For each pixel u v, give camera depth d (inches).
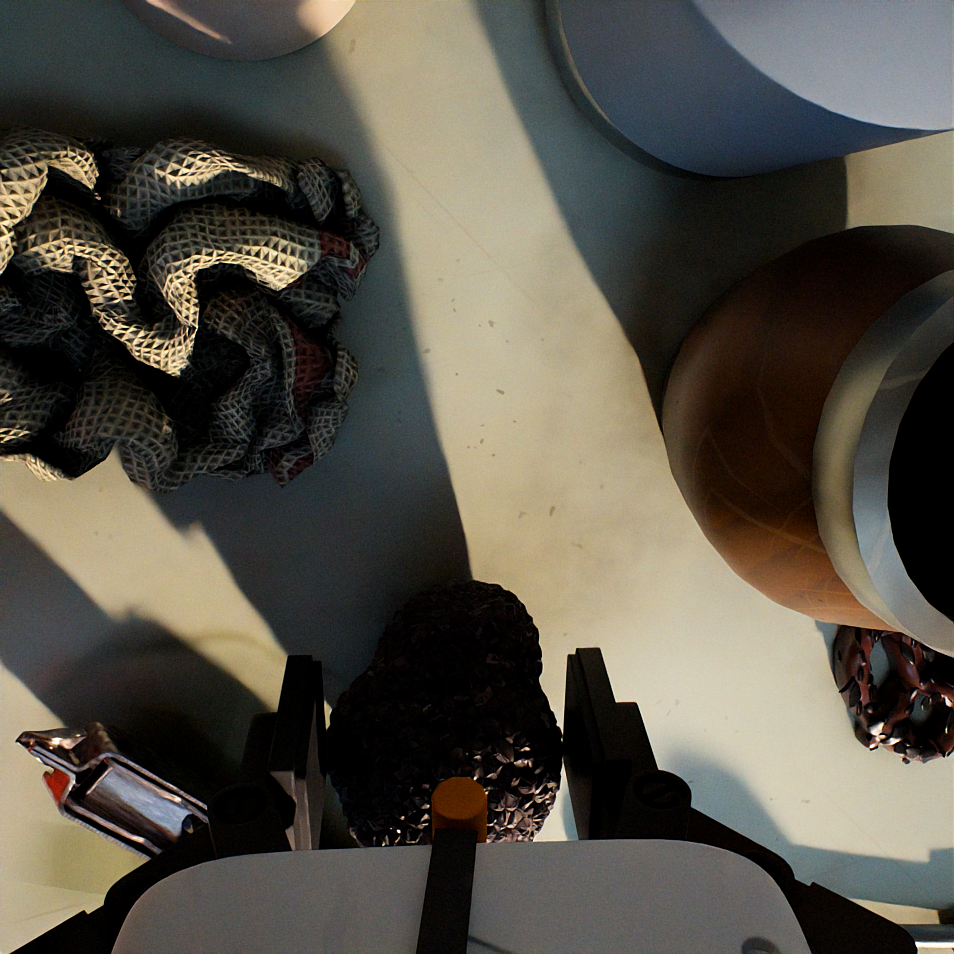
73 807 9.06
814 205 10.25
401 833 8.43
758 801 11.41
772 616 11.01
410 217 9.52
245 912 5.89
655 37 7.19
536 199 9.71
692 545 10.68
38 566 9.46
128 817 9.52
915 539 9.57
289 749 7.84
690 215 10.03
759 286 8.11
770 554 7.87
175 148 7.97
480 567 10.28
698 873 6.18
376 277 9.56
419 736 8.46
